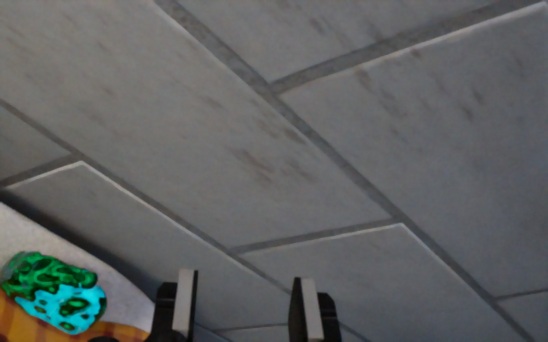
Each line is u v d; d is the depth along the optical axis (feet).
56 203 2.569
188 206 2.382
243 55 1.661
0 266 1.993
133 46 1.709
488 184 1.906
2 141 2.258
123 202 2.449
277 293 2.903
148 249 2.763
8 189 2.554
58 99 1.973
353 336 3.214
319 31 1.539
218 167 2.122
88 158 2.243
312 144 1.922
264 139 1.945
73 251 2.205
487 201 1.982
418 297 2.680
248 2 1.507
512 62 1.480
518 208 1.982
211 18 1.573
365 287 2.683
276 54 1.635
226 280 2.884
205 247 2.639
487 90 1.577
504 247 2.201
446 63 1.531
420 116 1.712
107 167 2.258
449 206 2.047
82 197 2.481
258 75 1.715
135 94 1.880
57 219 2.693
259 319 3.228
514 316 2.680
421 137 1.784
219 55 1.683
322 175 2.047
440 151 1.819
